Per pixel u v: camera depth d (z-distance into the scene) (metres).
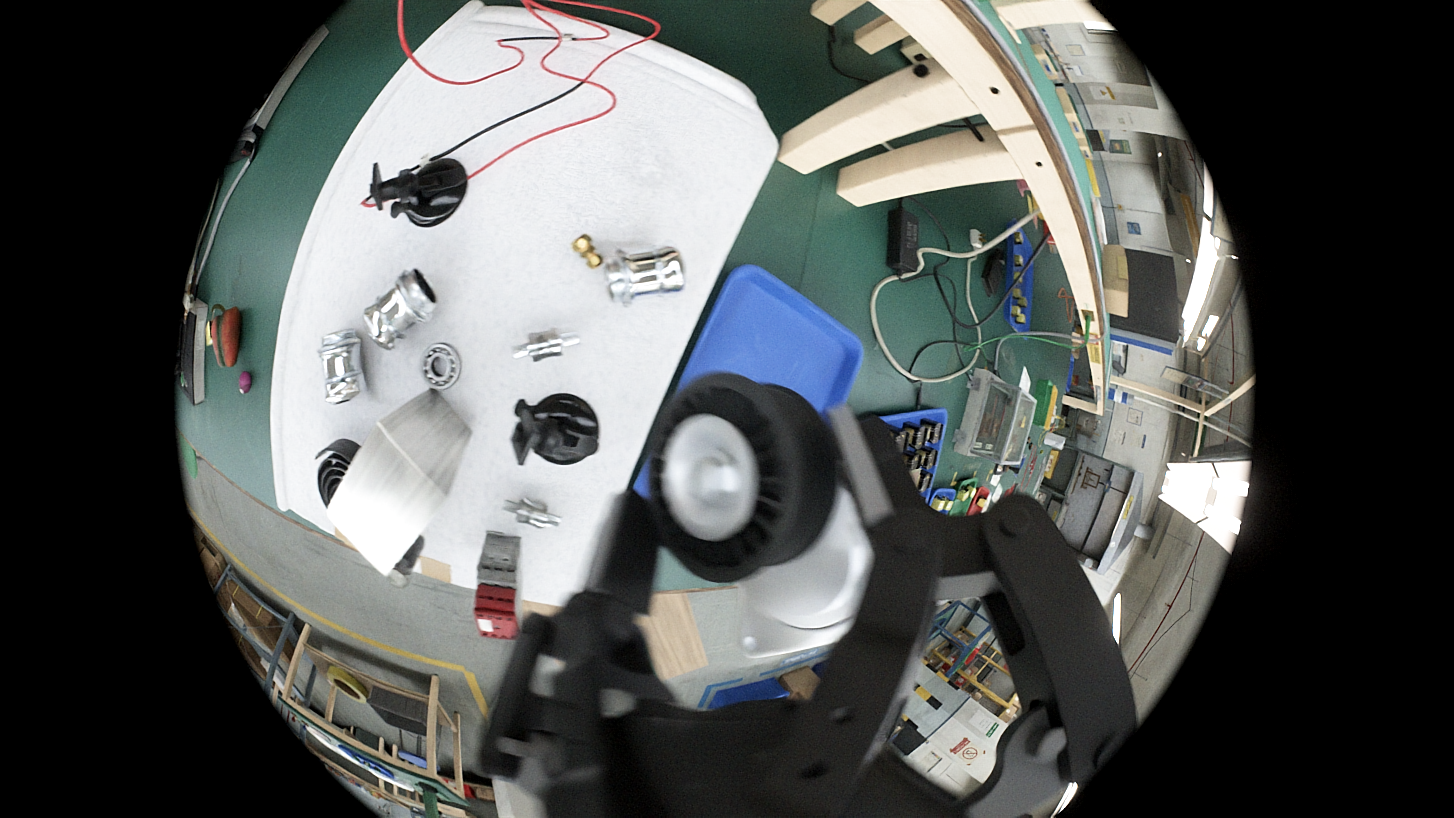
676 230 0.349
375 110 0.147
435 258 0.255
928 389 0.638
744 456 0.085
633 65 0.275
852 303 0.506
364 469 0.161
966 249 0.624
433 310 0.266
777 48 0.358
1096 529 2.604
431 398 0.260
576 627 0.067
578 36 0.236
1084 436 3.226
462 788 0.486
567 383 0.341
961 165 0.262
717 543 0.094
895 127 0.254
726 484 0.093
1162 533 1.033
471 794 0.819
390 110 0.165
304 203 0.148
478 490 0.320
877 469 0.069
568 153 0.284
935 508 0.716
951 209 0.580
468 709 1.081
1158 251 1.505
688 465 0.096
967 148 0.242
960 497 0.789
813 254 0.461
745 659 1.766
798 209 0.436
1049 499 3.642
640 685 0.061
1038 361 1.003
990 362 0.755
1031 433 1.121
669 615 0.588
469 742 1.099
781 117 0.393
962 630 4.231
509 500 0.323
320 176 0.151
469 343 0.289
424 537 0.296
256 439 0.154
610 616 0.076
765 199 0.415
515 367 0.315
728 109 0.334
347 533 0.154
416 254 0.243
